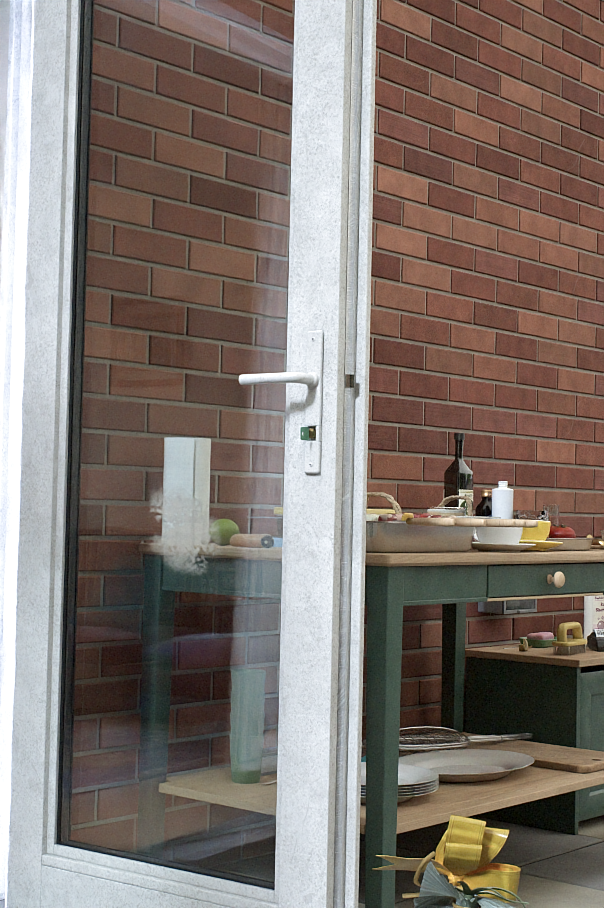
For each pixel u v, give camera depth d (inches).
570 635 179.67
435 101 159.93
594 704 153.82
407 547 111.77
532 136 174.45
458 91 162.80
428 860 81.93
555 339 177.53
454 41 162.33
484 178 166.47
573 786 126.55
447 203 161.02
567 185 179.86
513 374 170.48
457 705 154.57
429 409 158.16
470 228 164.26
